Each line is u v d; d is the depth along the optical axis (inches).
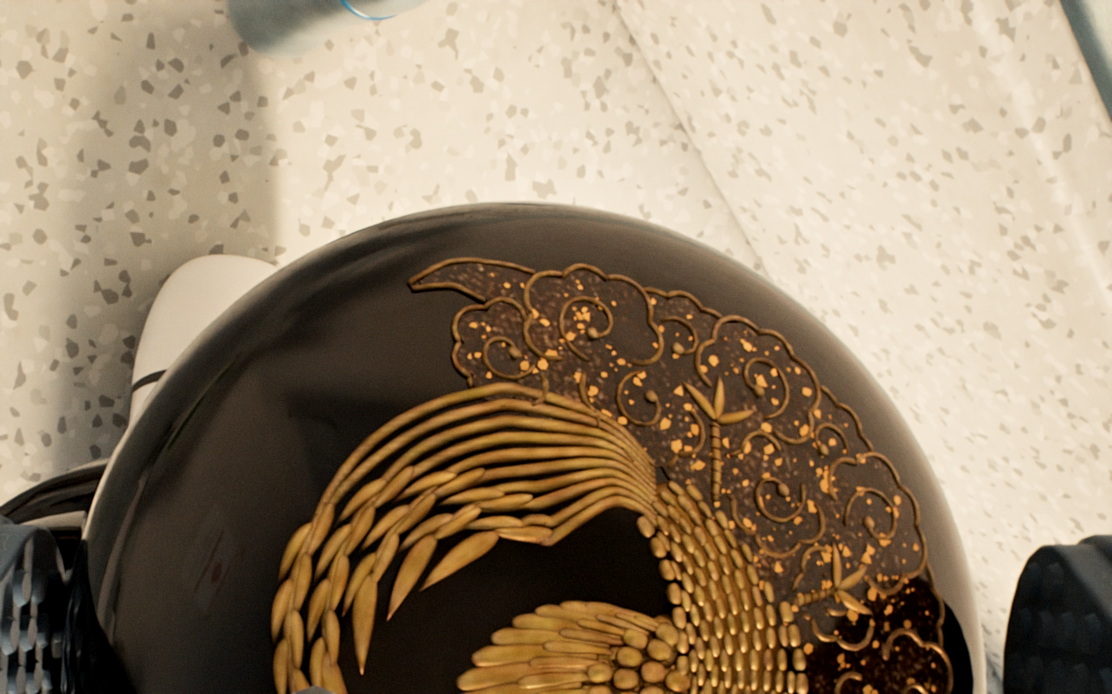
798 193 11.98
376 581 4.47
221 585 4.47
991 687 15.41
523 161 12.14
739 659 4.68
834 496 4.90
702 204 12.89
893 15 9.78
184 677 4.44
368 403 4.60
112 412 11.22
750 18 10.91
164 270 11.17
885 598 4.92
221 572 4.48
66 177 10.75
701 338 4.91
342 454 4.55
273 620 4.43
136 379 10.53
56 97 10.62
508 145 12.06
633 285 4.91
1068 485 11.99
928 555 5.08
